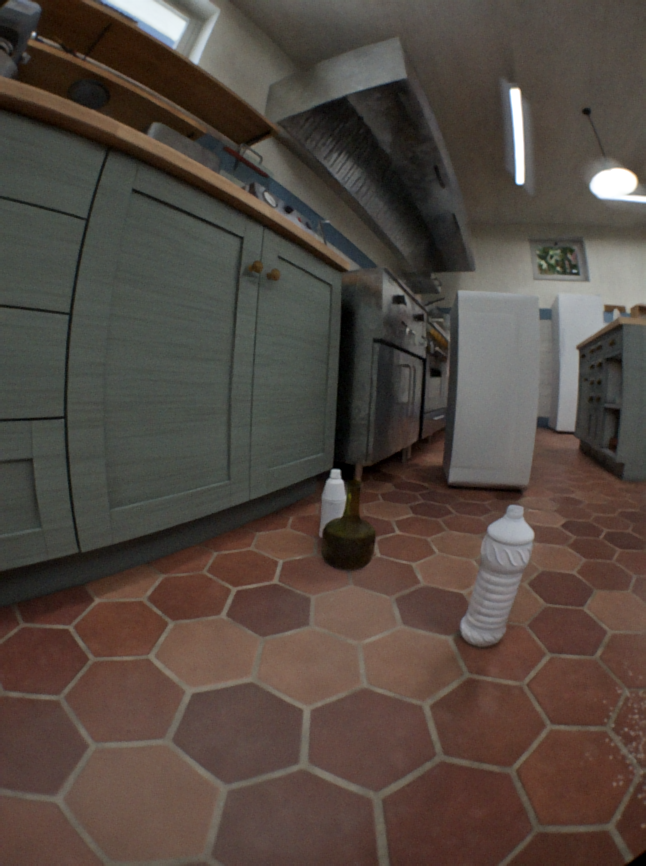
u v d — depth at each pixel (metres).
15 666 0.245
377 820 0.134
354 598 0.592
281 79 1.522
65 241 0.412
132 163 0.482
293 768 0.212
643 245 2.767
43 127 0.315
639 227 2.732
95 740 0.189
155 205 0.555
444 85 1.792
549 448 2.274
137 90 0.703
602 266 3.205
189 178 0.591
